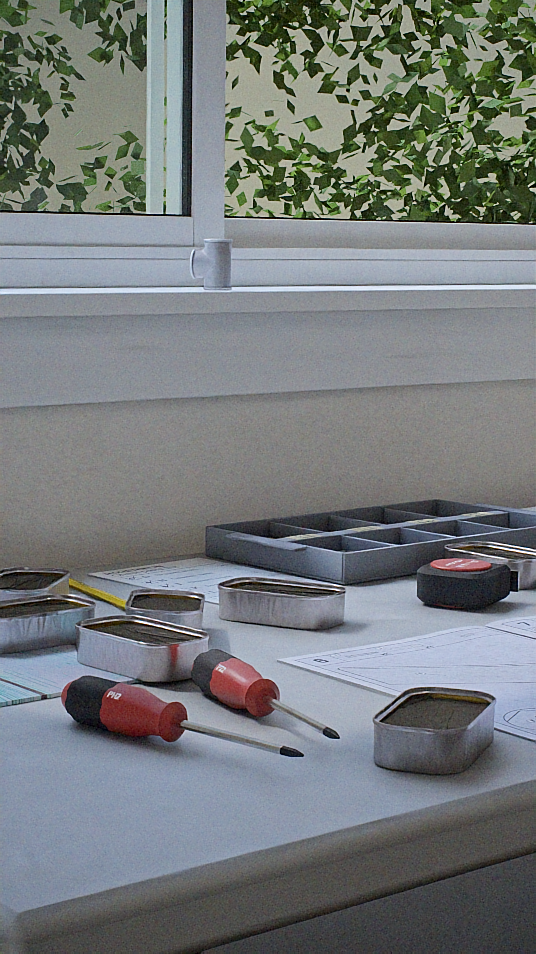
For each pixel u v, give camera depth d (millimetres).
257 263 2020
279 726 1189
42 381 1735
